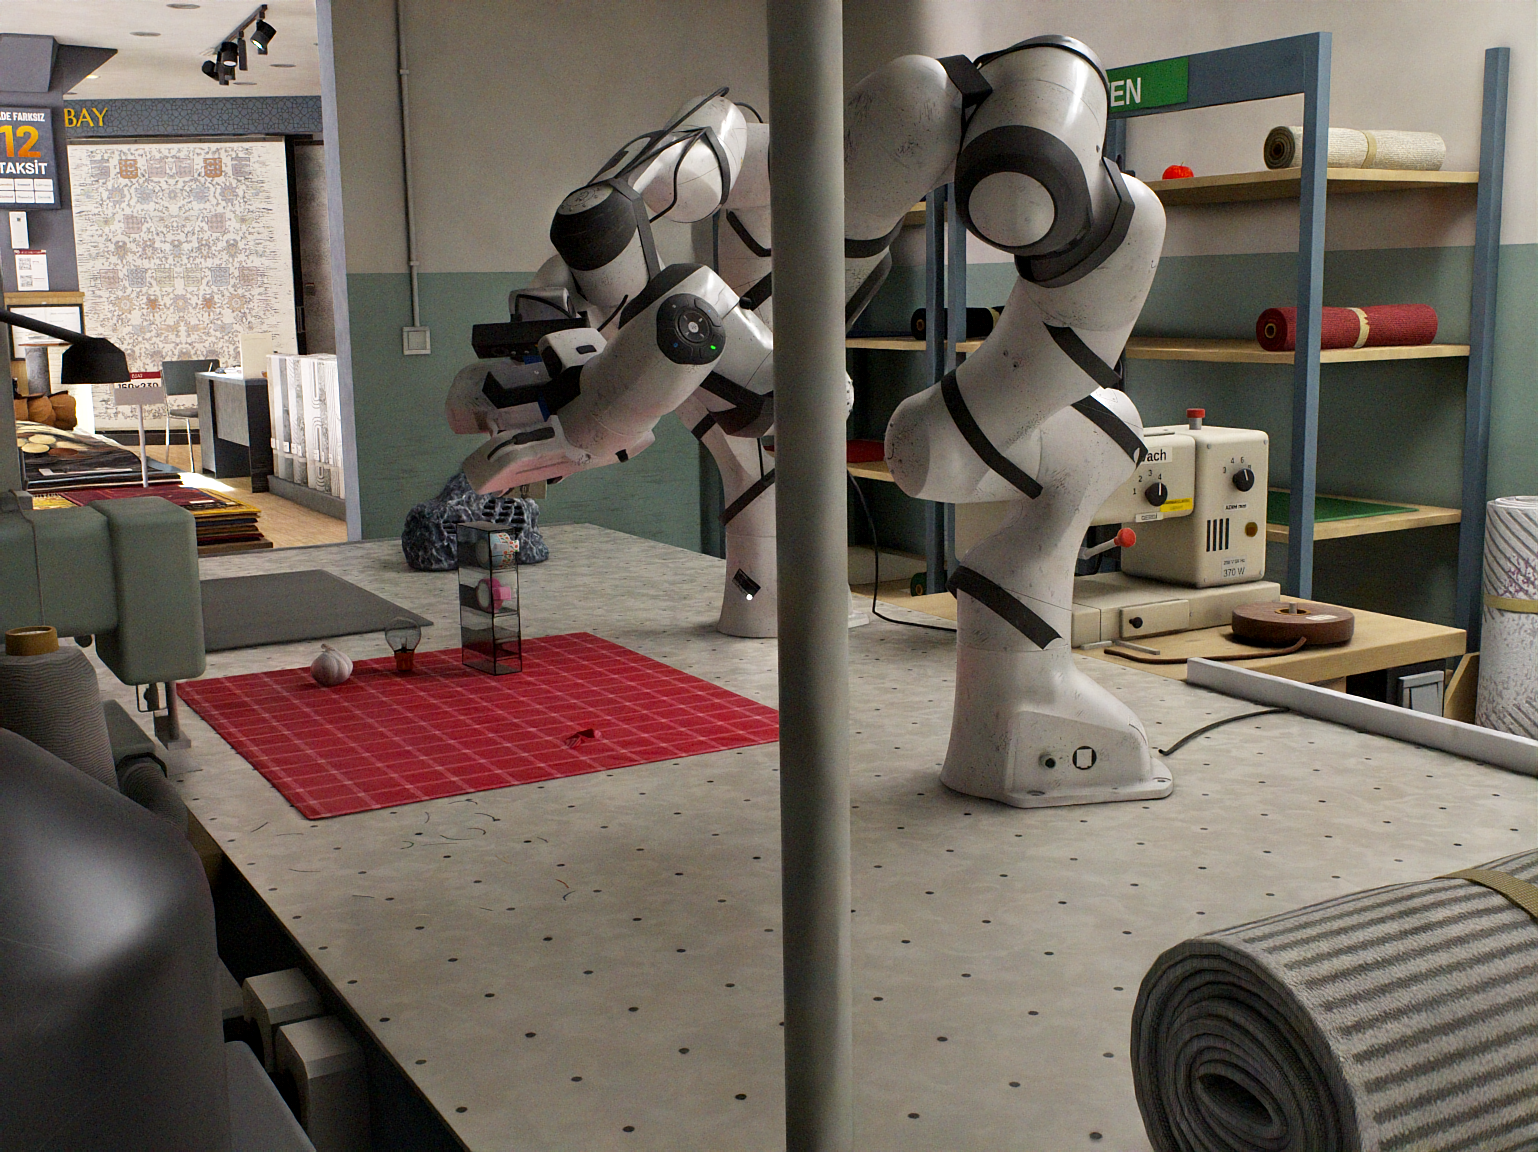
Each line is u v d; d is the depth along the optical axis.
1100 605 2.308
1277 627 2.239
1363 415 3.921
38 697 1.449
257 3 9.998
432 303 5.100
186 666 1.715
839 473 0.499
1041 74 1.351
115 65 12.527
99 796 0.686
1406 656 2.292
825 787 0.511
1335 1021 0.809
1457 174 3.525
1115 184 1.365
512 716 1.955
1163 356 3.676
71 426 10.523
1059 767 1.606
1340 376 3.968
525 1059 1.081
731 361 1.586
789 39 0.475
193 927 0.654
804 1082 0.528
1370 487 3.924
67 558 1.648
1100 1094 1.021
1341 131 3.442
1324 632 2.231
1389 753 1.744
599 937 1.283
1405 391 3.813
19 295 11.503
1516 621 3.369
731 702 2.003
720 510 5.511
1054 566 1.591
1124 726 1.613
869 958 1.234
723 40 5.465
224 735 1.892
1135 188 1.393
